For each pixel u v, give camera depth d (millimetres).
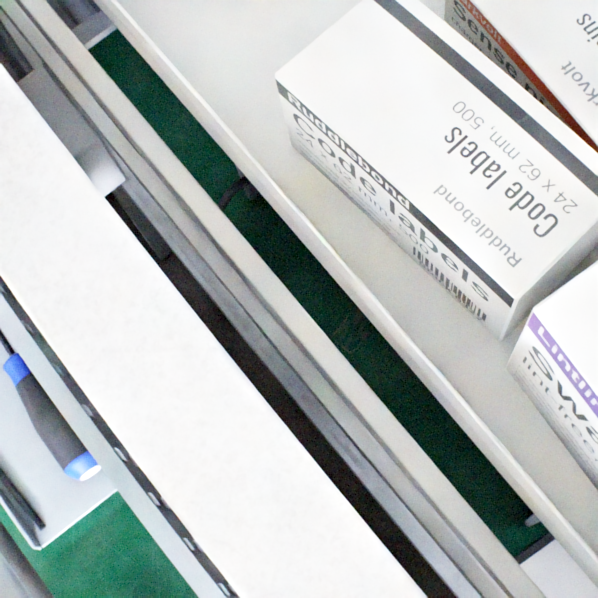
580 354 316
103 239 392
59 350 382
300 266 908
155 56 444
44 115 753
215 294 909
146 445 369
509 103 366
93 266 389
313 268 907
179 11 461
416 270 420
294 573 354
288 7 457
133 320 382
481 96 368
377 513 1631
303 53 378
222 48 454
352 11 381
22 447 751
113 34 986
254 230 920
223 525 360
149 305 383
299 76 376
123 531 839
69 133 747
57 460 723
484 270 353
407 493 633
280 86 381
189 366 376
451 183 360
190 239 688
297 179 435
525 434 400
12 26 844
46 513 737
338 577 352
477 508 841
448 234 355
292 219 431
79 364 379
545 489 393
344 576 352
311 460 365
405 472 462
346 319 892
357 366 881
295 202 432
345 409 650
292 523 358
